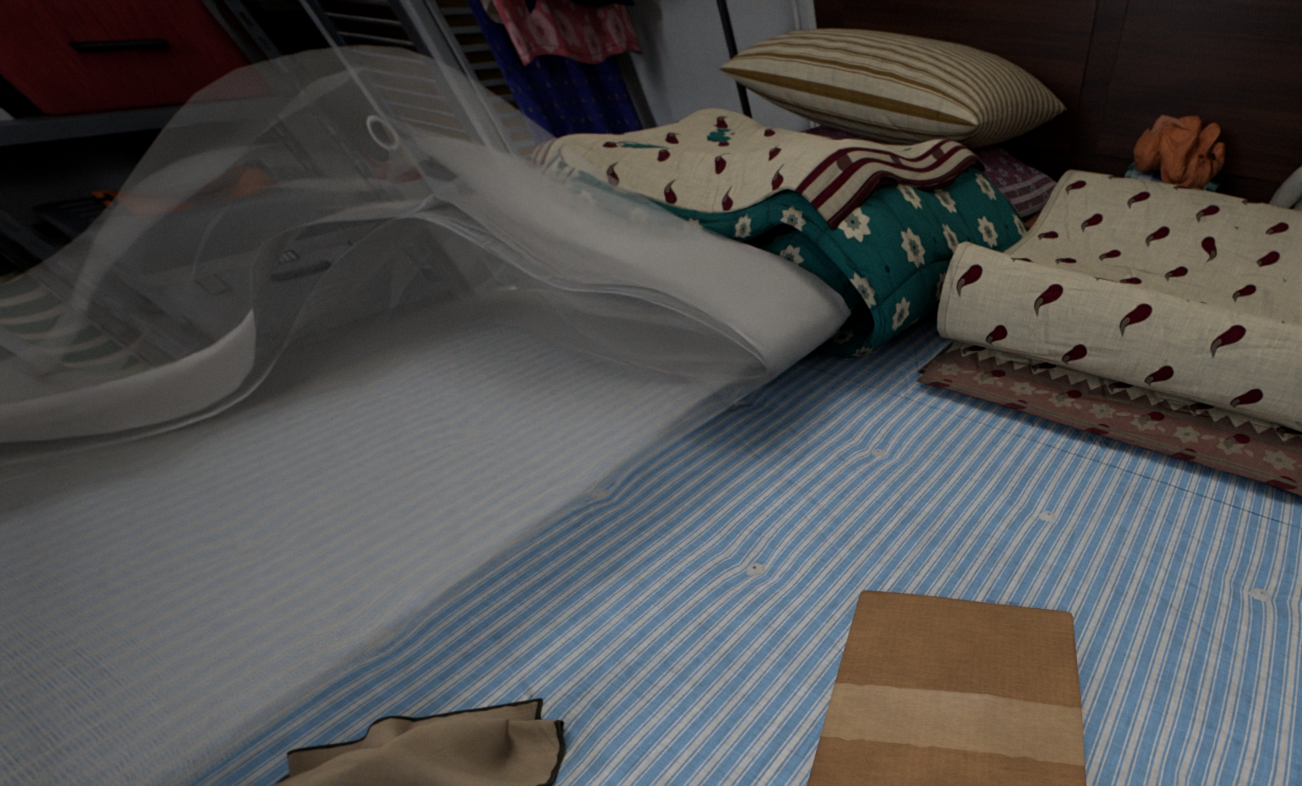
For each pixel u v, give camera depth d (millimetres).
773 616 392
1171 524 475
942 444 543
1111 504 490
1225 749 340
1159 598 418
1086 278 532
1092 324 538
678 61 1263
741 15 1120
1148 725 346
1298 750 335
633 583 407
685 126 738
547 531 443
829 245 518
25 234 1034
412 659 360
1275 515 488
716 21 1154
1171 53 824
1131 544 457
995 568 432
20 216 1192
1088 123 942
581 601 394
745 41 1156
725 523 456
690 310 479
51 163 1198
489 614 384
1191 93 847
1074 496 500
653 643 373
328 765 263
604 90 1291
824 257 562
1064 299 540
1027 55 910
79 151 1220
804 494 483
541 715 338
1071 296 537
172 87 1125
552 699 343
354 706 335
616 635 376
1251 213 691
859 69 742
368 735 312
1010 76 773
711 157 605
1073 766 316
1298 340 481
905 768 311
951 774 308
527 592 398
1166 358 527
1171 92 857
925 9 930
